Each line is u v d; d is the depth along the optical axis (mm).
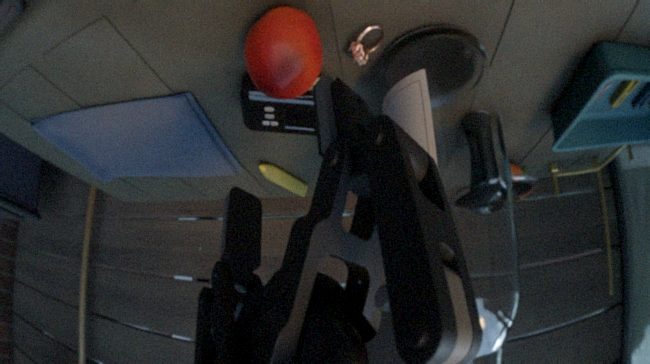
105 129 354
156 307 688
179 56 252
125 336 682
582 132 294
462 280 71
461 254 78
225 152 427
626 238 469
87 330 711
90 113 318
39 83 256
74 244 804
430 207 76
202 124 346
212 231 711
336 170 100
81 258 782
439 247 73
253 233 172
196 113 330
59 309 754
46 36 201
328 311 86
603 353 421
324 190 101
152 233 746
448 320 57
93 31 209
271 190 587
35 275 820
